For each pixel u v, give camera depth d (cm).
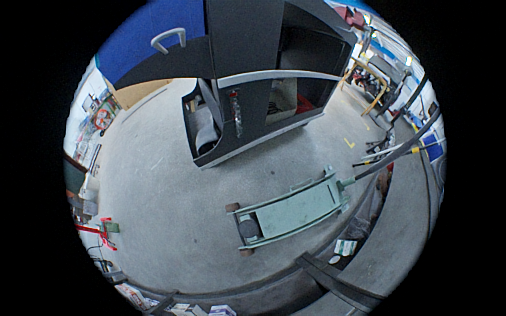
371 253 14.0
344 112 137.9
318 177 82.1
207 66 18.4
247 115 41.4
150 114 115.2
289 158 88.9
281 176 81.4
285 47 62.6
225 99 29.9
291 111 62.9
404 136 42.8
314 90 73.1
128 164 74.4
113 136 95.4
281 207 60.6
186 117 67.5
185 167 80.1
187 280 35.8
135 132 97.9
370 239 21.2
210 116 67.3
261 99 37.6
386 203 28.7
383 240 13.5
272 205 61.8
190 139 55.8
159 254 41.9
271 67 26.6
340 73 41.6
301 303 22.2
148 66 9.1
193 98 77.5
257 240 53.7
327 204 55.6
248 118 43.2
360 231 44.1
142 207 58.0
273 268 49.2
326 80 57.6
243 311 20.0
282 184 78.6
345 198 63.2
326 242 51.2
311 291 28.0
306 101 82.0
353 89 249.2
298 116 64.5
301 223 54.6
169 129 99.0
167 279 30.1
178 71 15.2
